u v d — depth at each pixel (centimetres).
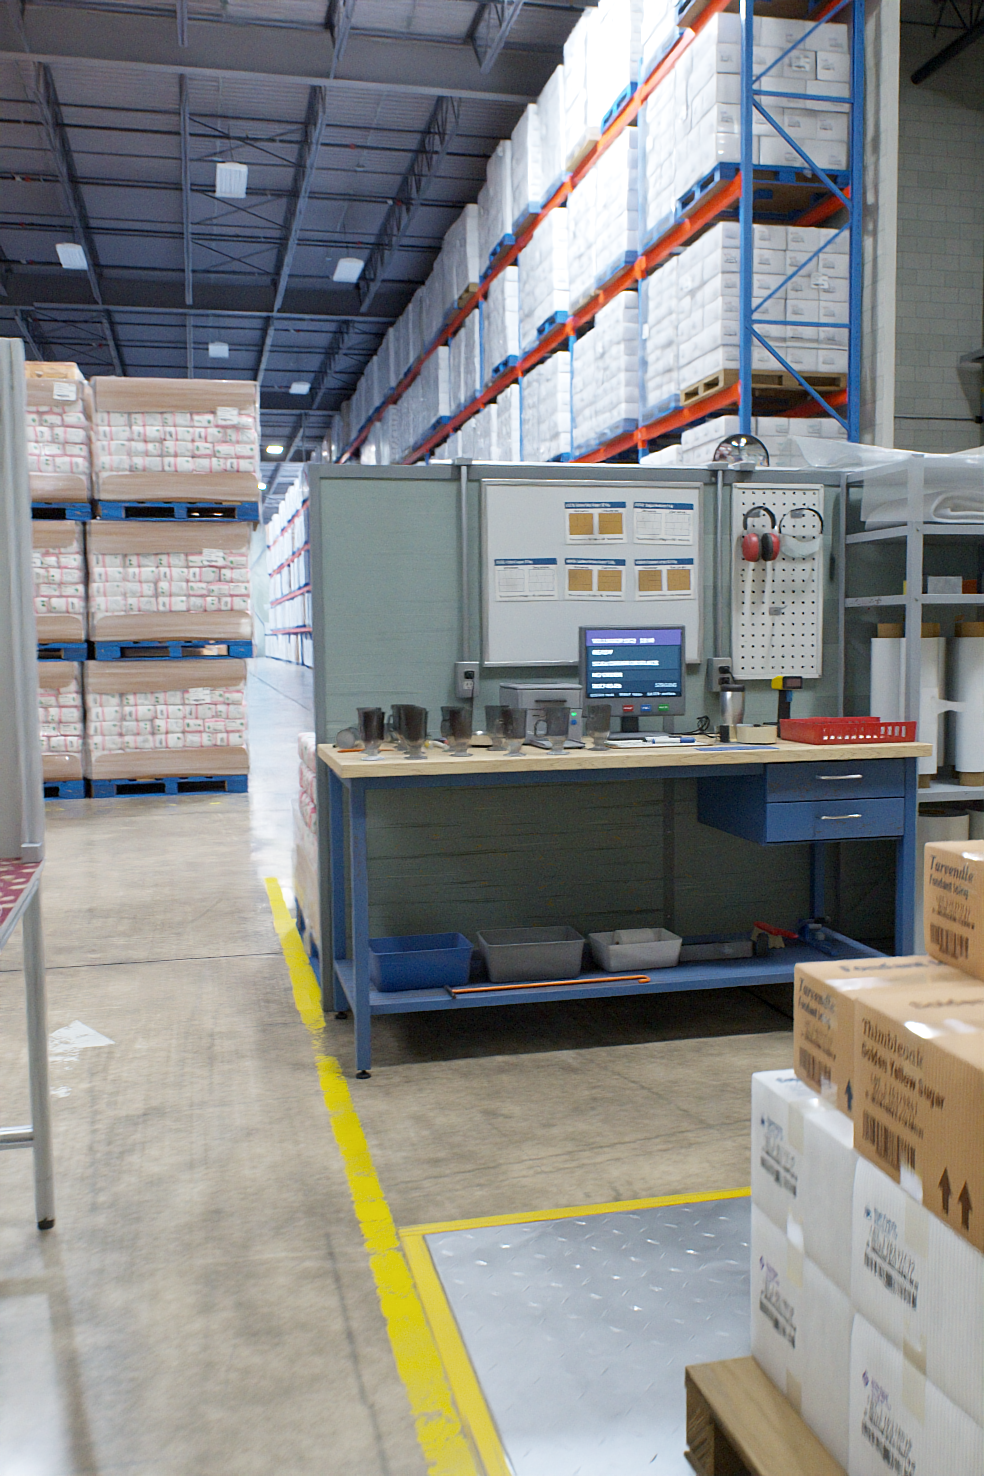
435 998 373.6
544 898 444.9
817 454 1112.7
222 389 1009.7
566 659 437.9
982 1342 137.7
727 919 461.2
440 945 402.4
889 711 444.1
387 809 429.8
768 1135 188.0
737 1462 187.4
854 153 1074.9
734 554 448.1
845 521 451.8
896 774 394.4
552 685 404.6
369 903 431.1
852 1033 172.2
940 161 1628.6
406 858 432.7
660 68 1228.8
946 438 1662.7
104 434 994.8
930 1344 147.2
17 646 263.4
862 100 1072.3
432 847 434.4
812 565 455.5
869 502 460.2
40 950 268.9
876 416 1103.7
